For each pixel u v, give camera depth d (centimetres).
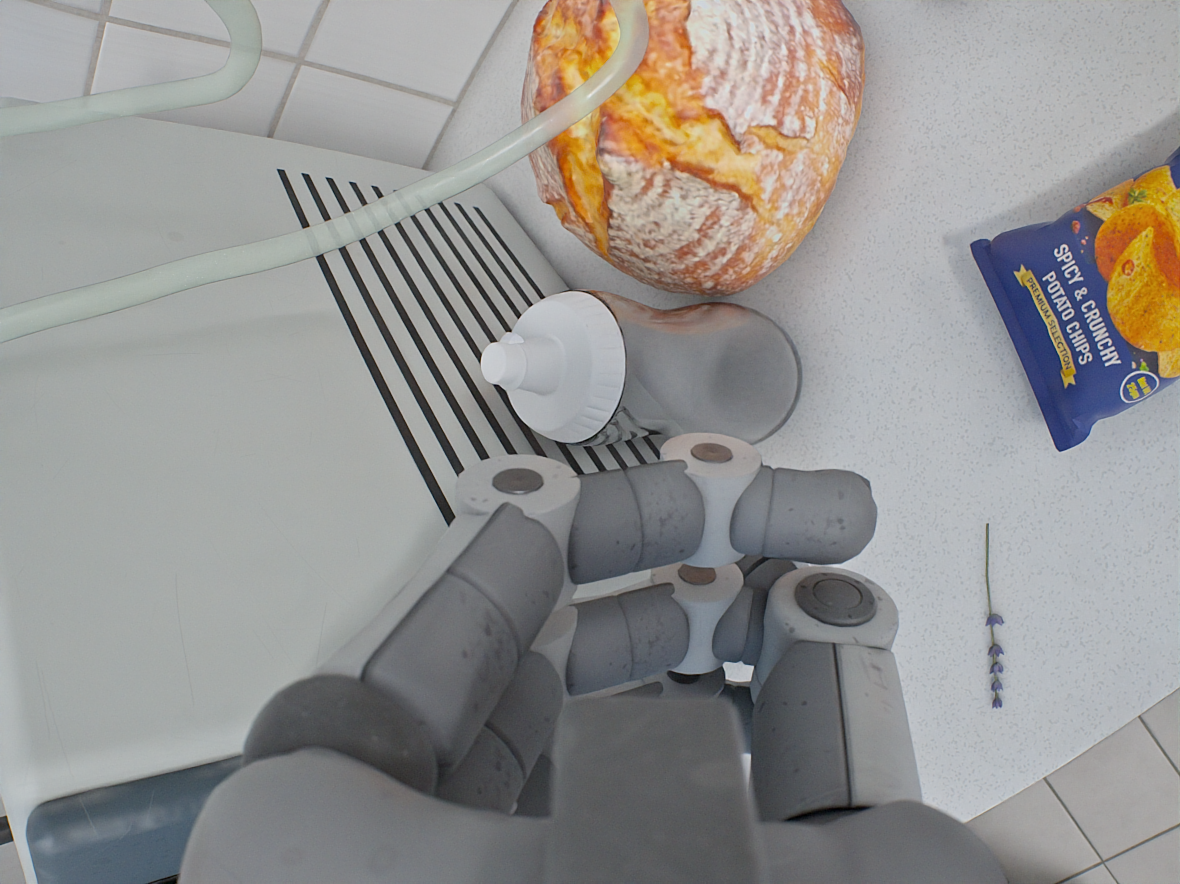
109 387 21.6
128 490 19.6
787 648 14.2
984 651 31.6
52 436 19.0
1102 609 27.7
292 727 7.7
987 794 31.2
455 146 58.5
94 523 18.1
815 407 37.6
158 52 40.2
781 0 29.6
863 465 35.9
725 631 15.5
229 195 33.2
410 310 35.1
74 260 24.1
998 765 30.9
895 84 33.0
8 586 15.3
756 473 14.3
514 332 29.7
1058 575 29.1
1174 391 25.2
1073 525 28.6
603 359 26.9
